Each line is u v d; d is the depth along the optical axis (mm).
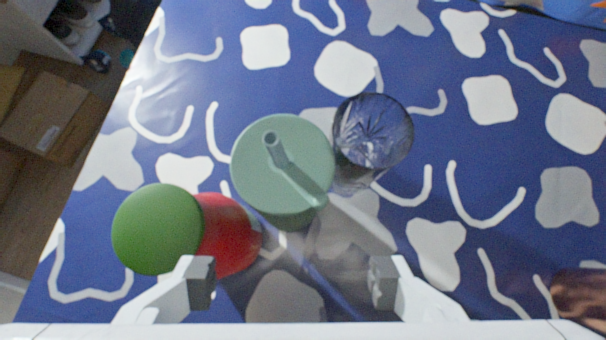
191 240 178
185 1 476
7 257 1180
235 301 359
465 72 447
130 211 181
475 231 384
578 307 324
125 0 1063
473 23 471
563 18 472
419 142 416
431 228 385
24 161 1277
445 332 94
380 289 133
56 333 91
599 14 450
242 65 446
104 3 1433
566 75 448
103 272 366
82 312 354
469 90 439
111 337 90
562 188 401
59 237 377
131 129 417
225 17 469
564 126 425
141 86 435
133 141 412
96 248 374
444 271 371
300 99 432
